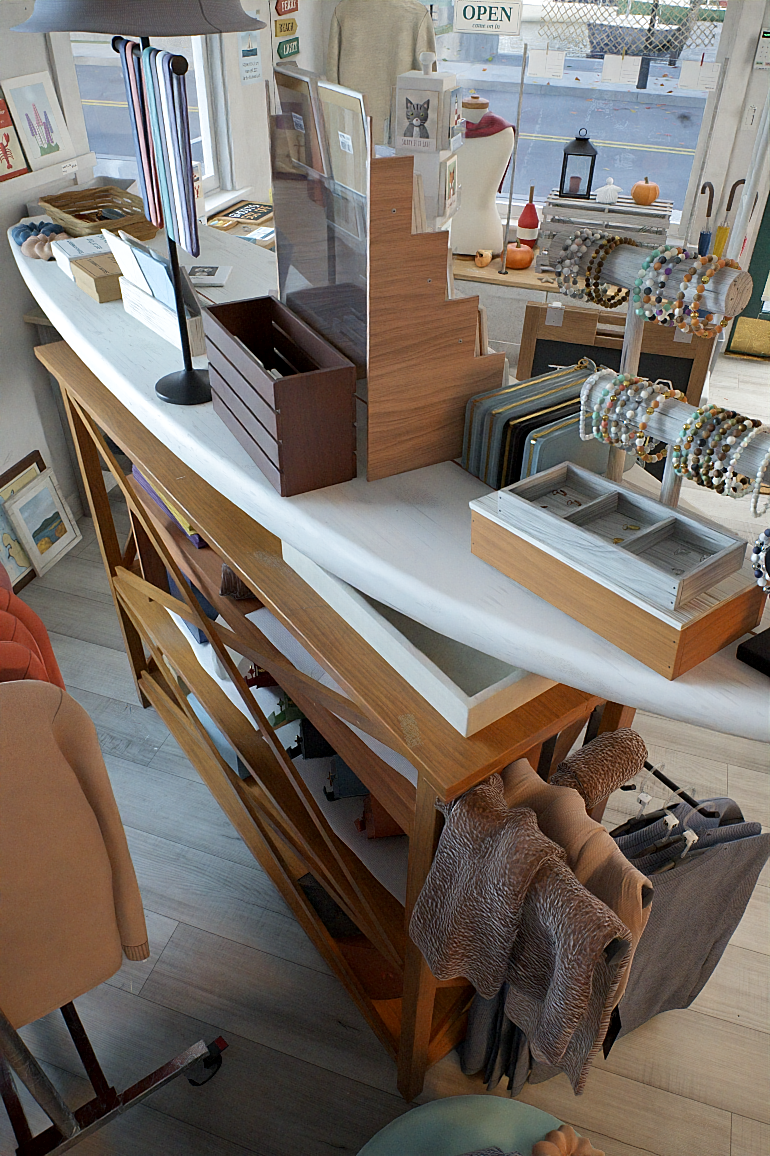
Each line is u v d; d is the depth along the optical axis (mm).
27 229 1708
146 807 2084
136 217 1683
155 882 1920
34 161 2419
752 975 1768
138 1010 1688
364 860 1434
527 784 969
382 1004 1596
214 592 1497
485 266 4101
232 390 1023
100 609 2680
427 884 941
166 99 880
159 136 940
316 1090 1577
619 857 896
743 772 2206
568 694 957
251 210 3535
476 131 3789
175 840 2010
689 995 1625
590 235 855
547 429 904
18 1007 1150
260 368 898
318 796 1538
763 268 4124
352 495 972
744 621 735
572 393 982
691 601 691
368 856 1440
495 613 801
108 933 1179
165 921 1844
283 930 1835
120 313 1412
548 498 842
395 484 993
